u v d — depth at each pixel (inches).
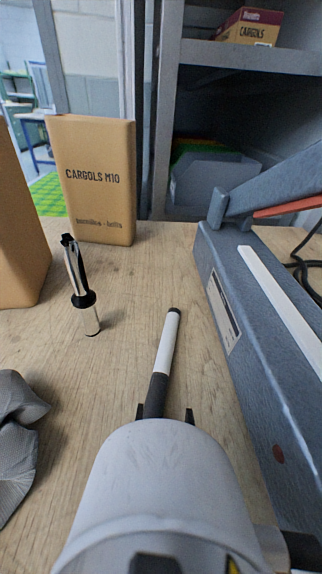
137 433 3.97
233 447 6.51
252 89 32.23
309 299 7.90
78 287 7.21
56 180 46.25
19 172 9.47
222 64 14.88
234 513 2.98
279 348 6.15
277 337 6.45
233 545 2.23
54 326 9.51
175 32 13.71
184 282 12.50
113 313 10.31
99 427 6.68
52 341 8.92
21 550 4.83
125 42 16.37
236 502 3.19
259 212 8.63
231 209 10.58
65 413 6.92
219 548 2.14
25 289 9.39
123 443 3.84
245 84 34.08
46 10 36.75
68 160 11.58
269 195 7.42
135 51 17.66
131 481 3.12
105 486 3.19
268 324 6.83
